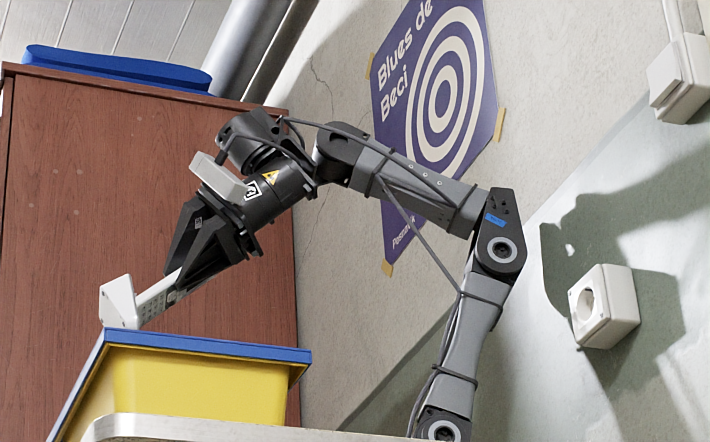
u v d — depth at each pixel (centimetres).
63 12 315.7
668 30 161.6
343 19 271.8
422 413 171.2
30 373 243.4
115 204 266.6
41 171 264.4
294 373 138.1
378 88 247.6
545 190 184.2
